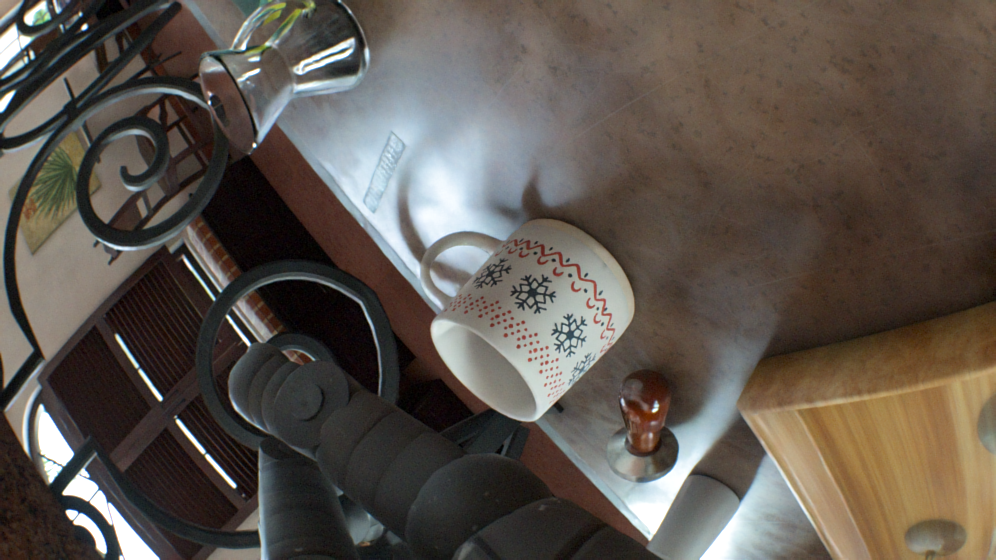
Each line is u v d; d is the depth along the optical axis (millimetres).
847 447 284
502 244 361
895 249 197
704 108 227
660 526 431
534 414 330
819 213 219
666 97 237
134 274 2478
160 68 2736
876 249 205
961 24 107
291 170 2280
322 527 65
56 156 2271
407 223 489
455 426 565
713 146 238
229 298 485
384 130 412
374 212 518
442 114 354
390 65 352
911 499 262
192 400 2531
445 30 296
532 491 60
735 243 267
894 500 275
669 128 249
